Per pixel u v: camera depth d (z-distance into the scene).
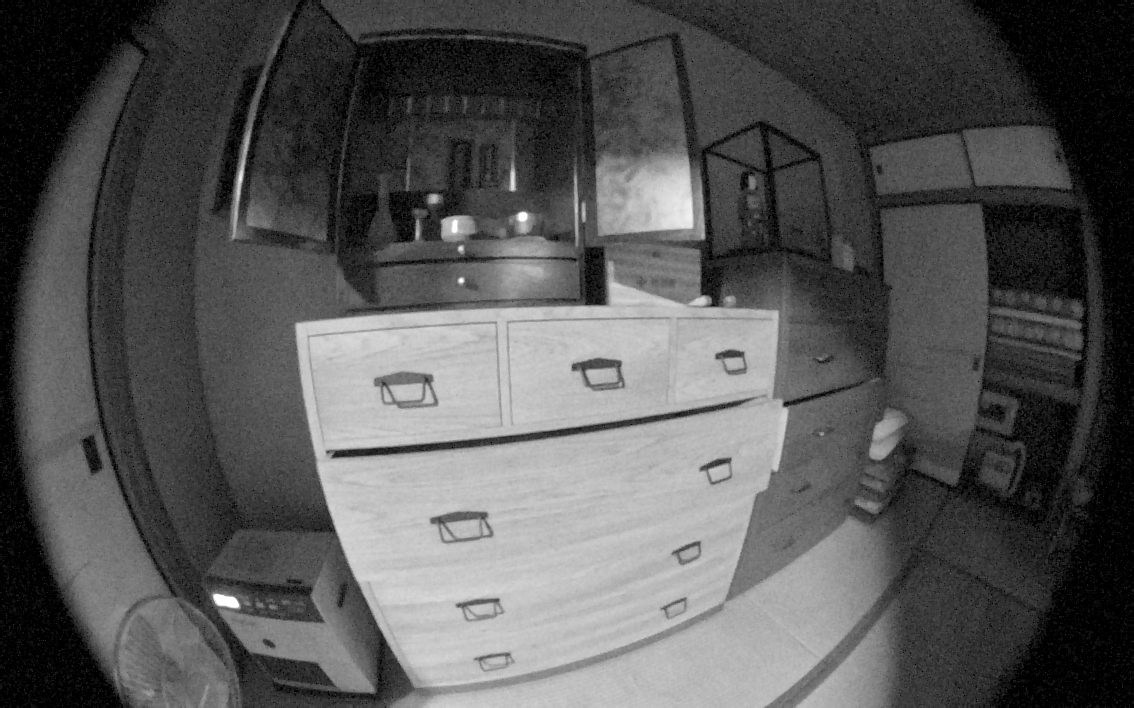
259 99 0.236
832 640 0.654
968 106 0.543
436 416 0.536
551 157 0.749
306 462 0.865
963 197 0.897
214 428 0.729
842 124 1.455
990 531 0.652
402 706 0.567
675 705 0.601
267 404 0.797
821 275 0.808
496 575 0.623
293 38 0.235
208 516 0.610
